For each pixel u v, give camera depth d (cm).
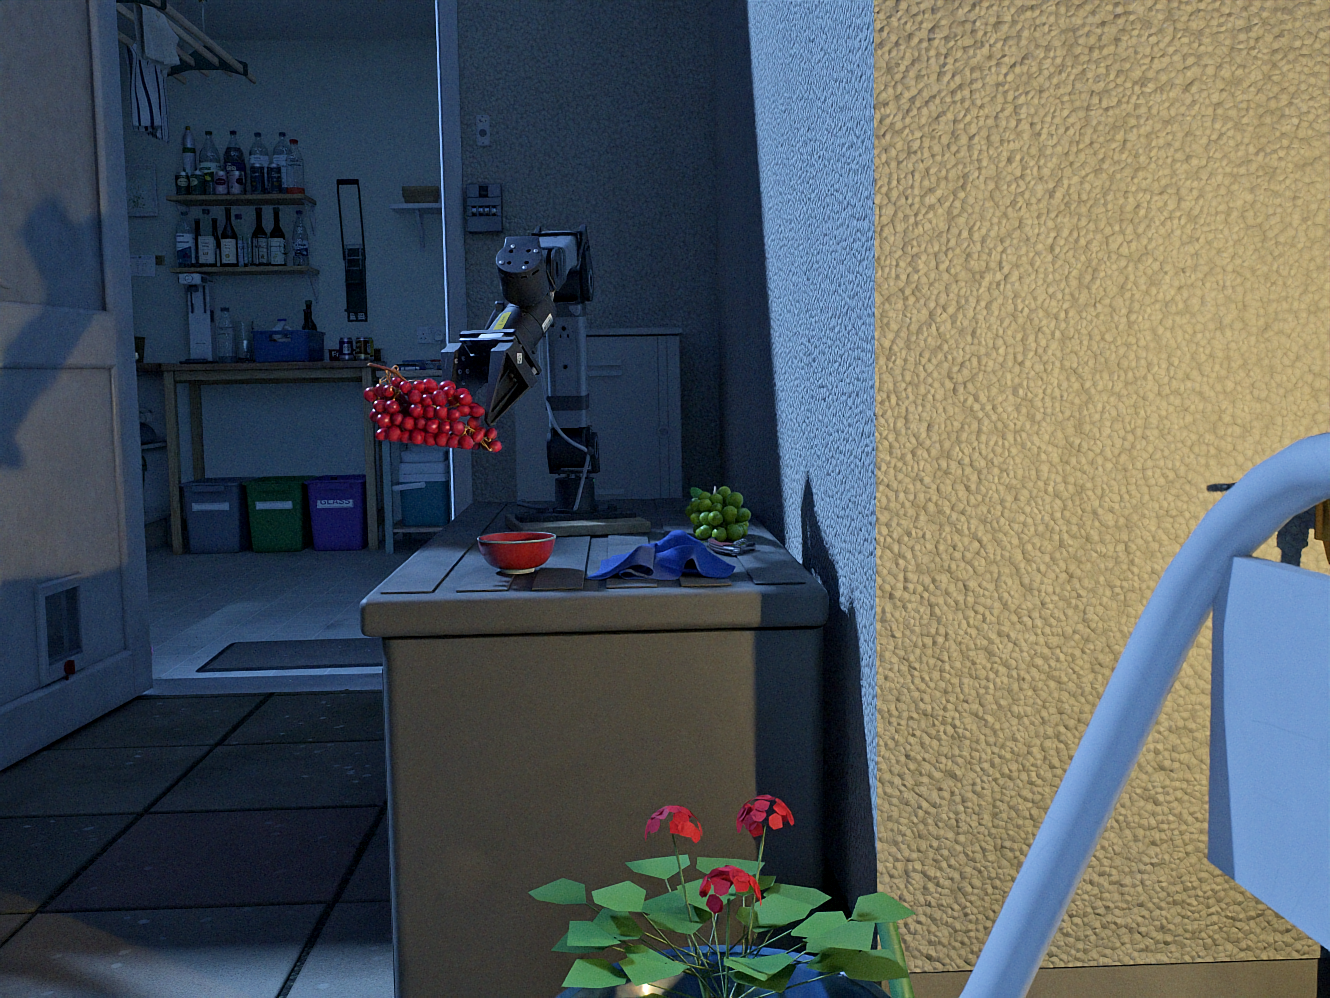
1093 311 136.2
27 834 237.8
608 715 153.3
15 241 284.5
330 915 199.4
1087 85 134.2
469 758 153.1
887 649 138.5
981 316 135.8
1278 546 139.2
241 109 644.0
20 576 282.8
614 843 154.7
